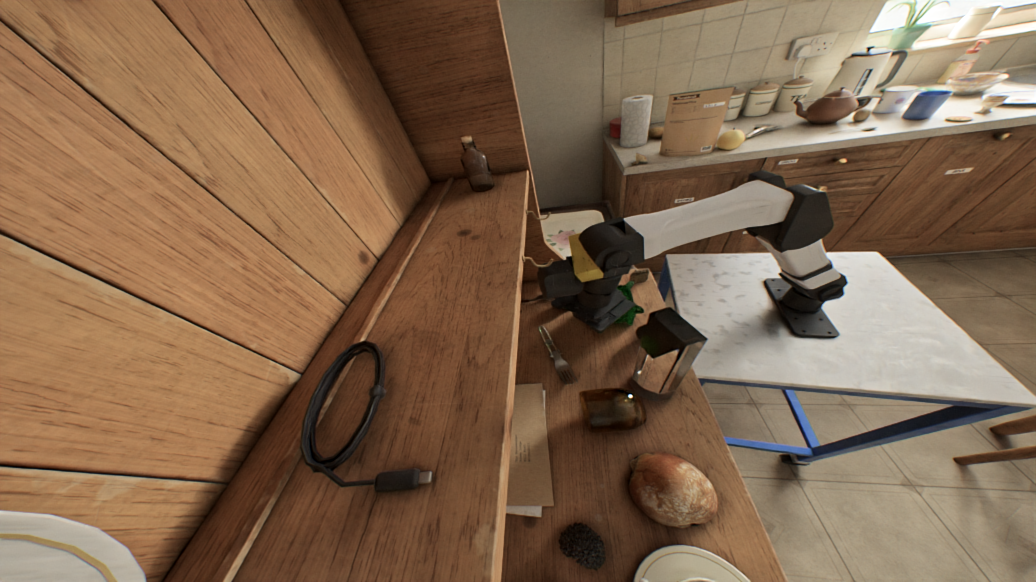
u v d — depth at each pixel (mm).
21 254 138
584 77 1480
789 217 391
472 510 169
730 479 428
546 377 601
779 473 1044
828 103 1170
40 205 145
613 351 620
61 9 158
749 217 397
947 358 541
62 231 150
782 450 943
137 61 185
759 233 455
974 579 805
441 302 311
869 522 918
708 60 1389
